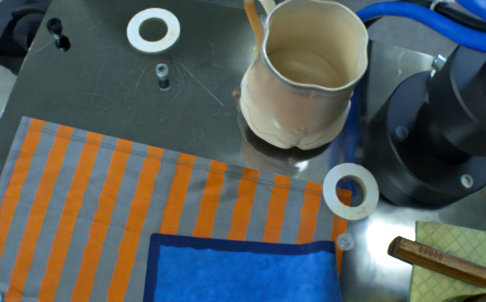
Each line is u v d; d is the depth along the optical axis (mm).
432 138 322
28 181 338
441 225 344
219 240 330
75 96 364
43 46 377
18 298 309
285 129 326
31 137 349
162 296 315
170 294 315
